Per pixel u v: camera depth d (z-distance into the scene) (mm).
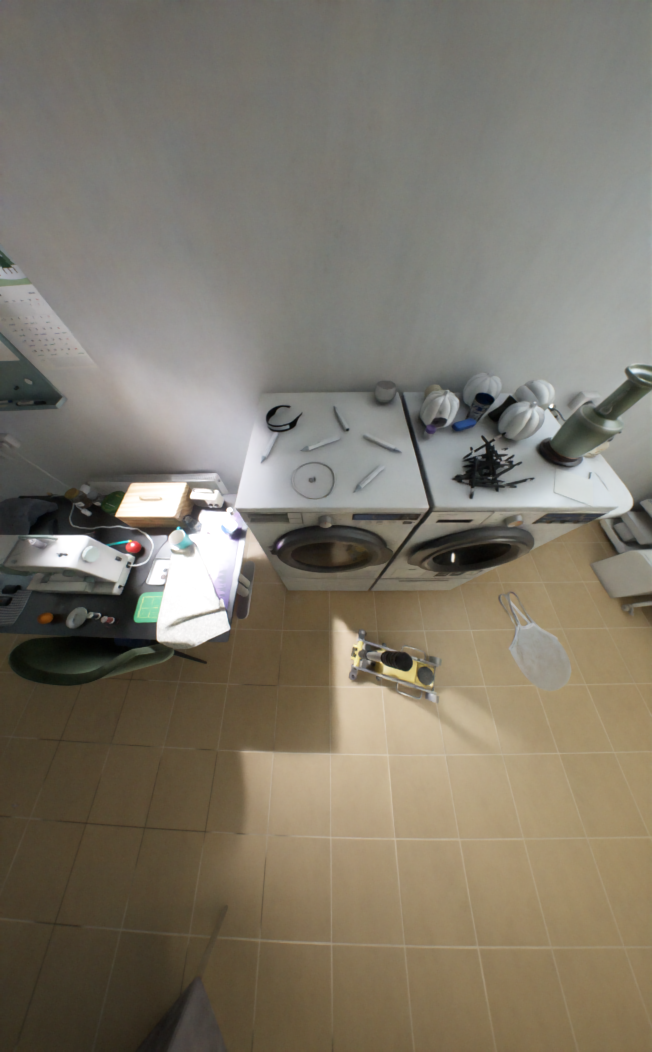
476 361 922
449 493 734
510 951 959
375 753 1308
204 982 937
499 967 940
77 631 999
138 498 1196
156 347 889
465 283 717
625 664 1481
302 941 988
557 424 886
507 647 1554
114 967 956
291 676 1506
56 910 1034
